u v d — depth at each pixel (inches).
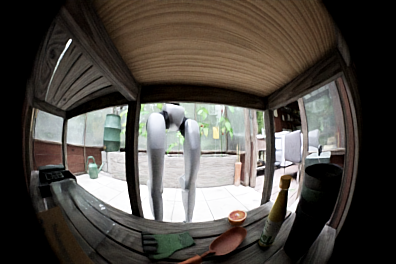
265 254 3.50
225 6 3.52
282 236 4.27
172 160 59.92
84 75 6.32
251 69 10.51
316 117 263.79
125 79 9.83
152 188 18.21
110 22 2.60
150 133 18.12
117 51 6.46
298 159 33.63
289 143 47.84
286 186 5.35
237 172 57.78
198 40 7.60
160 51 8.69
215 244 7.77
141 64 10.06
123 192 40.37
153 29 5.74
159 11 4.00
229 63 10.42
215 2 3.33
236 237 8.34
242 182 58.24
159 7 3.60
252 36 5.69
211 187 60.52
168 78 13.90
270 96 15.12
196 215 31.89
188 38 7.36
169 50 8.75
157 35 6.54
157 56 9.36
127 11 2.66
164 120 20.73
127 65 9.45
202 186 60.06
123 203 30.61
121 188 43.86
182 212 33.69
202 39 7.45
